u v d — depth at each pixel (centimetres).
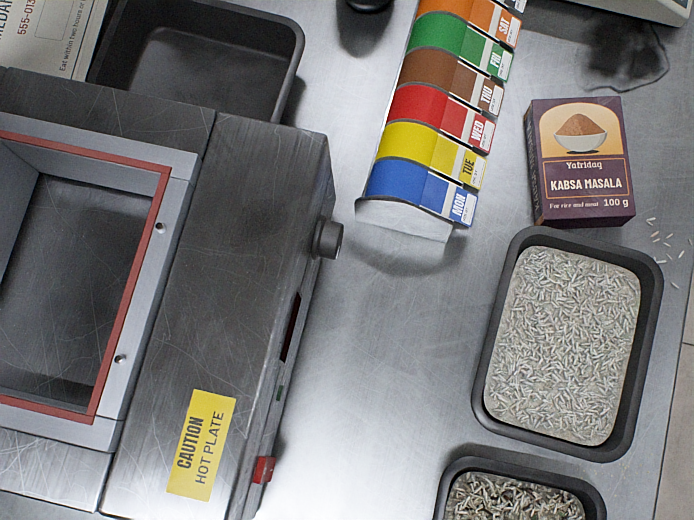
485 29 54.9
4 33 58.1
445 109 52.6
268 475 47.7
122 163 42.7
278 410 50.2
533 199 56.8
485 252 56.6
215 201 43.3
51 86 45.2
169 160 42.9
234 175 43.7
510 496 49.5
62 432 39.4
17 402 39.6
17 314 47.4
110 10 62.0
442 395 54.2
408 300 55.9
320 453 53.4
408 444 53.4
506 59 55.6
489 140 54.3
